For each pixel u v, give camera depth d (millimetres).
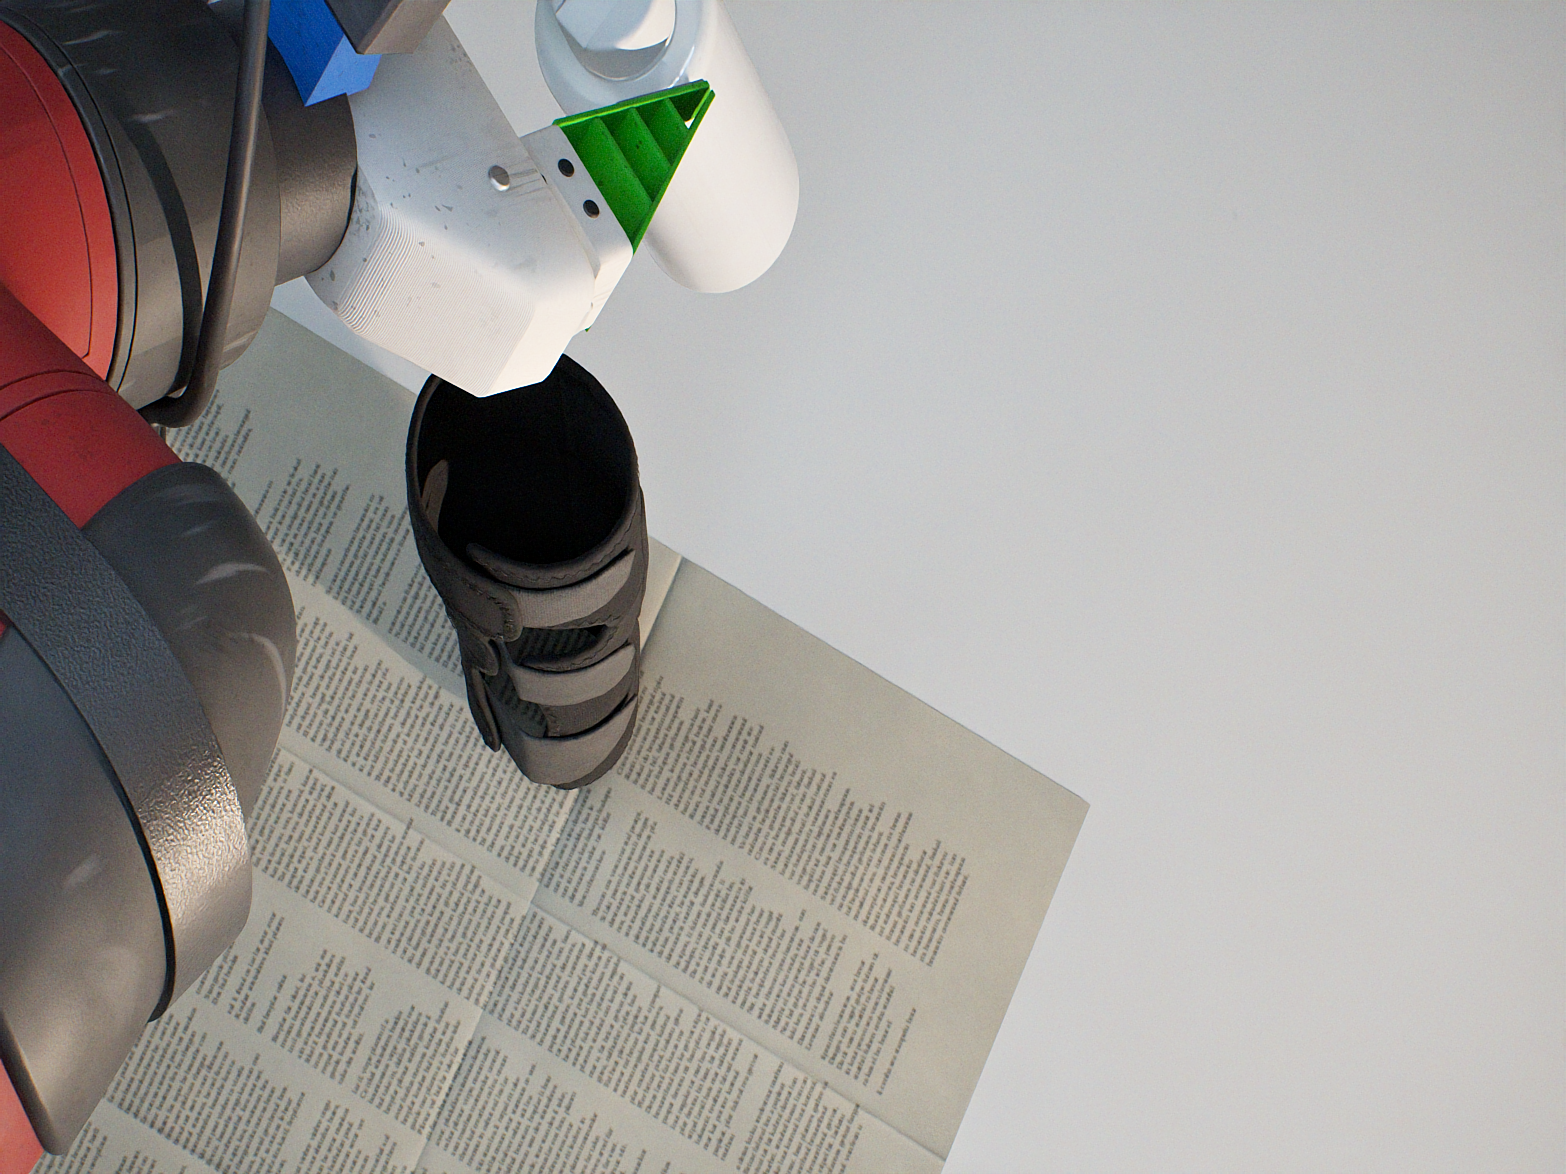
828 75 1618
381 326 1034
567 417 1385
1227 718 1554
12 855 802
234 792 833
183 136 960
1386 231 1604
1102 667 1559
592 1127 1513
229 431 1579
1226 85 1618
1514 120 1616
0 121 927
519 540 1490
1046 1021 1525
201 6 982
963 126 1613
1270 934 1534
